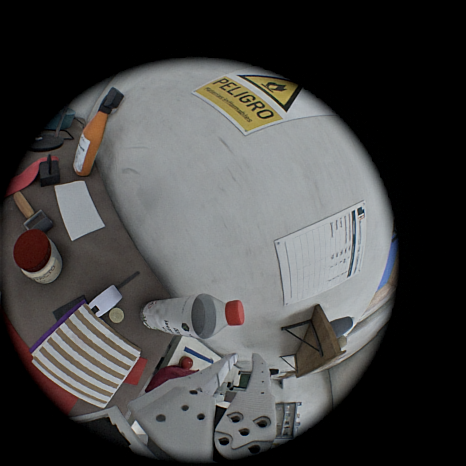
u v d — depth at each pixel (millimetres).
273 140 73
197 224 203
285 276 178
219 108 61
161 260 290
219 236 199
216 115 74
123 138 130
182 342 397
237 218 170
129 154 158
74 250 128
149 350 188
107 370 87
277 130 57
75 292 112
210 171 144
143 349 178
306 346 193
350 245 71
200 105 63
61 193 89
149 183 190
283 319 234
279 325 251
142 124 103
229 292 257
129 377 111
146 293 257
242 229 176
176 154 141
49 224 68
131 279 232
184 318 128
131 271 242
